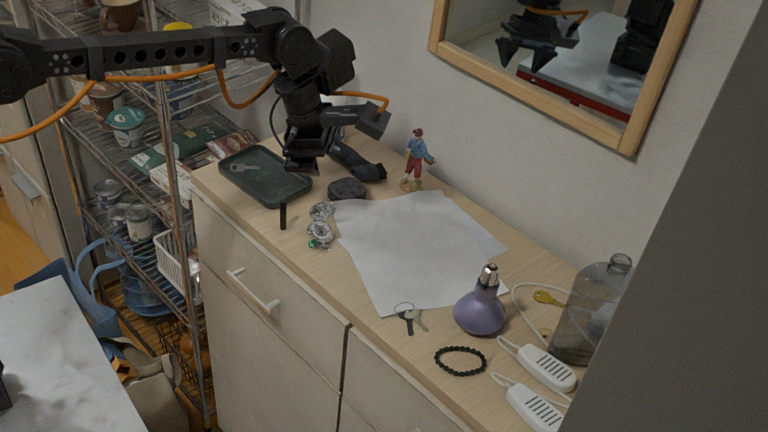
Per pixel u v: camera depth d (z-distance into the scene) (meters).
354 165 1.360
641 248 1.093
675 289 0.248
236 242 1.334
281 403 1.521
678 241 0.239
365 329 1.123
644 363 0.273
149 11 1.224
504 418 0.997
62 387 1.186
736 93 0.203
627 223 1.092
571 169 1.129
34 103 1.959
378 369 1.129
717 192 0.221
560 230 1.201
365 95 1.083
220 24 1.482
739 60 0.199
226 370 1.706
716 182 0.220
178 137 1.747
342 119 1.096
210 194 1.351
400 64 1.322
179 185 1.626
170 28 1.352
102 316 2.190
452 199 1.319
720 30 0.867
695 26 0.888
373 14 1.319
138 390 1.966
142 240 2.009
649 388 0.277
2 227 2.770
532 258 1.212
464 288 1.165
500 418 0.997
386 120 1.086
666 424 0.278
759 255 0.219
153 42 0.911
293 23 0.989
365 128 1.083
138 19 1.559
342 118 1.094
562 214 1.183
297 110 1.092
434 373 1.051
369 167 1.355
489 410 1.006
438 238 1.247
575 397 0.311
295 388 1.425
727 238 0.225
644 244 1.085
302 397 1.417
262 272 1.304
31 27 1.738
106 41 0.893
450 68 1.232
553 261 1.207
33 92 1.939
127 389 1.962
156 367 2.063
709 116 0.212
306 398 1.404
